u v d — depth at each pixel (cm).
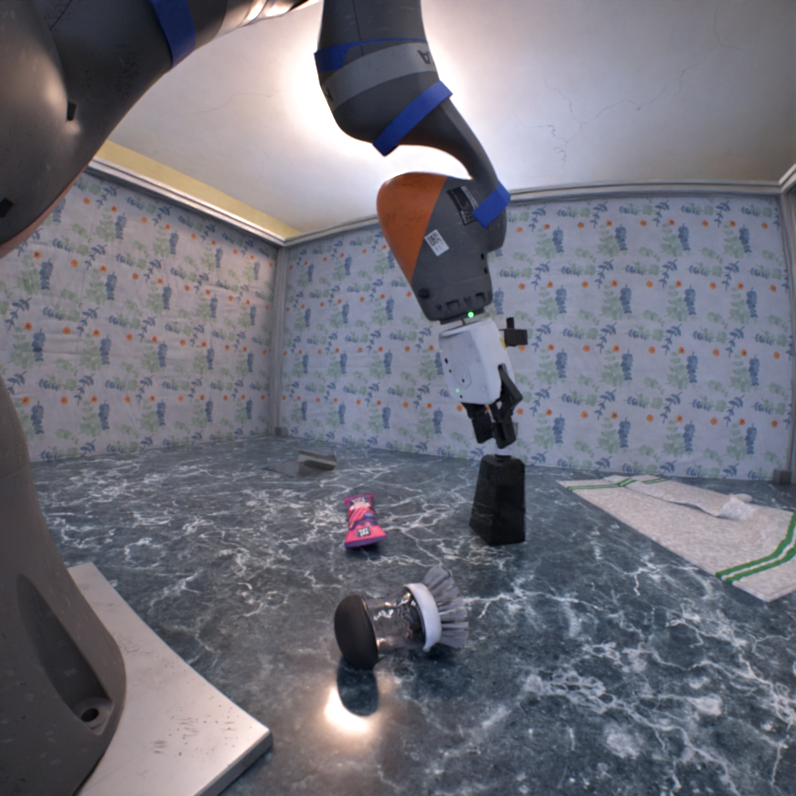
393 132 31.0
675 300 79.1
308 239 134.5
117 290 84.0
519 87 123.4
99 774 9.2
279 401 145.4
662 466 81.6
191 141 158.9
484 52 106.1
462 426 109.8
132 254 86.6
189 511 51.7
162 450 95.9
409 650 25.1
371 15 22.6
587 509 59.1
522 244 99.5
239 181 209.6
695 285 76.0
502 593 33.7
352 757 14.7
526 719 17.2
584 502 63.3
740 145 117.2
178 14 13.8
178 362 105.5
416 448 117.3
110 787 8.8
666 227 78.8
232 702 16.5
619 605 28.9
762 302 66.6
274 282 143.1
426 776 13.5
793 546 30.3
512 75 116.8
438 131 31.8
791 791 7.2
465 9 86.2
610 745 13.9
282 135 164.9
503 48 102.5
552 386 96.7
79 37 11.8
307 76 122.3
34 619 11.1
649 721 14.8
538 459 98.7
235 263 123.4
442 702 19.3
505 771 13.4
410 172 37.6
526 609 30.4
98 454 81.3
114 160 147.5
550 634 26.1
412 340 117.6
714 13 60.9
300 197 238.9
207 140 160.6
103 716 11.8
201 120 142.9
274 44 101.9
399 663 23.5
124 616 22.1
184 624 24.9
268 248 137.9
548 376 97.2
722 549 35.7
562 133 150.4
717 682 16.1
